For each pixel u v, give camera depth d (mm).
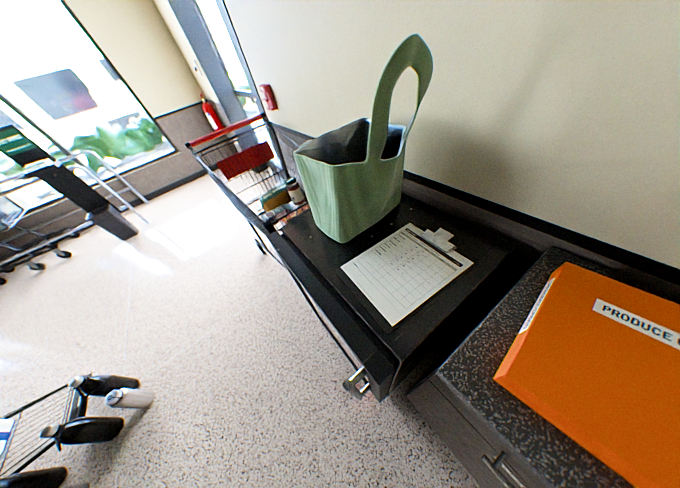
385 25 516
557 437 289
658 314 324
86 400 1189
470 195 584
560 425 287
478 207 585
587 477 263
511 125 429
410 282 507
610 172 358
